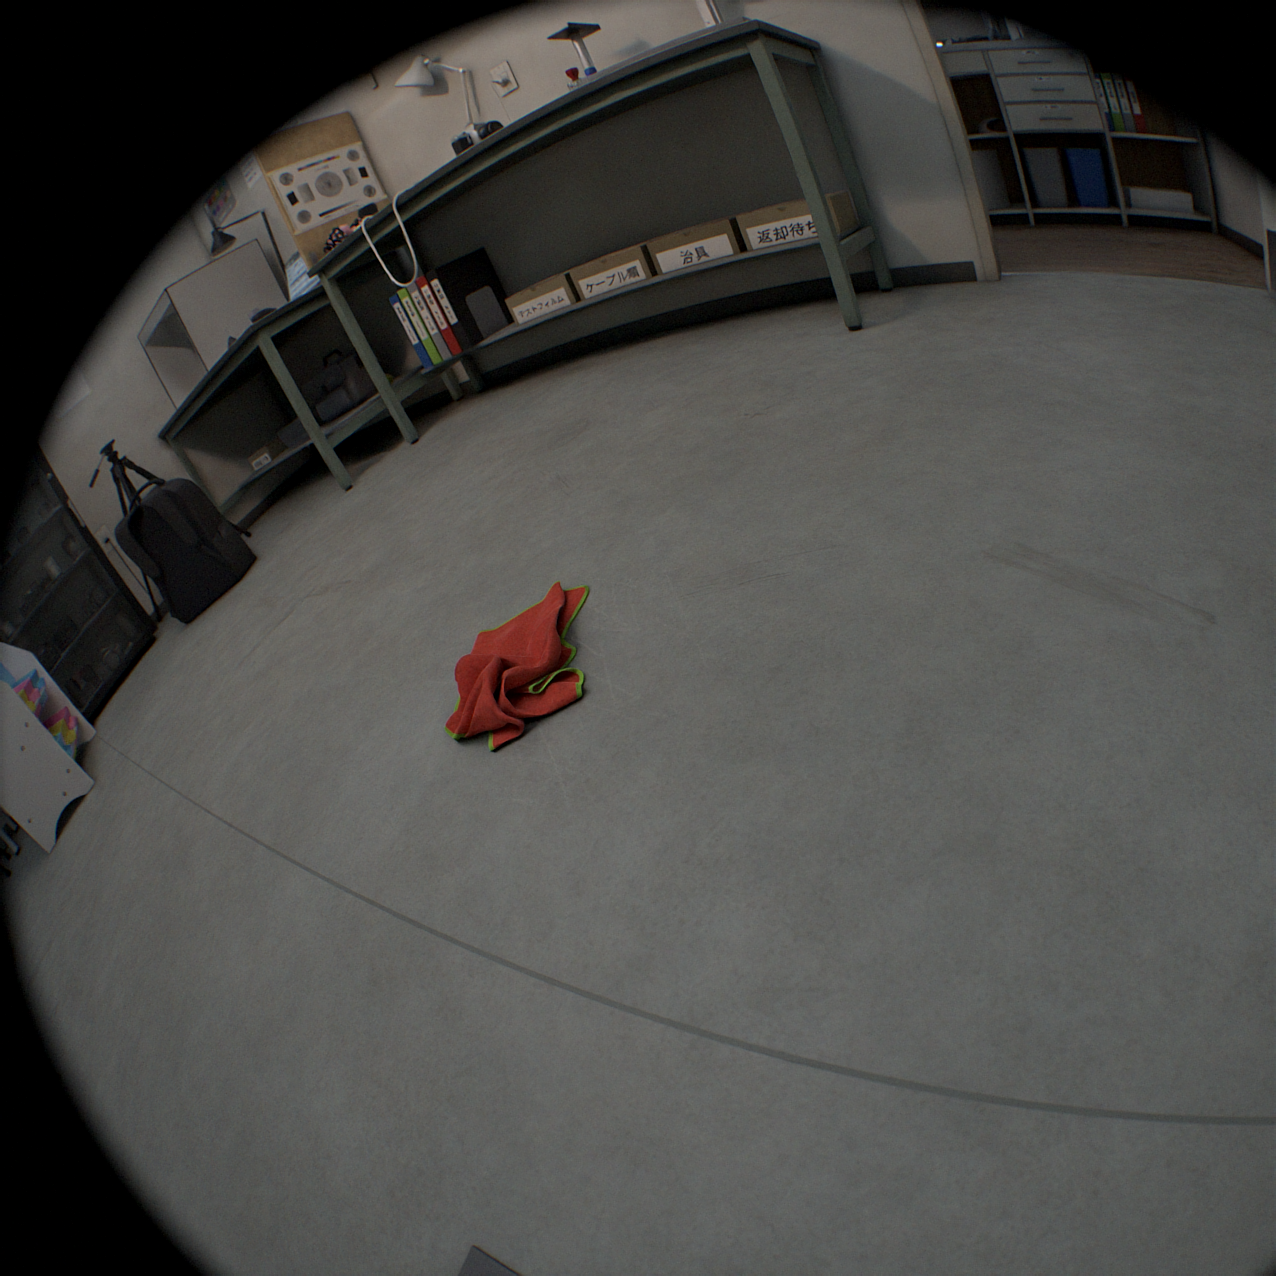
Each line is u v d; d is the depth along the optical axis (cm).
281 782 76.7
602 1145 35.8
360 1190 36.1
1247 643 45.0
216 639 141.4
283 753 81.8
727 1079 37.0
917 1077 33.8
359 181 144.3
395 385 200.0
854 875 44.1
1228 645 45.6
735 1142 34.1
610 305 182.9
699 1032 39.6
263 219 158.5
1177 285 115.8
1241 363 79.2
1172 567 53.4
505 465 132.1
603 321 188.4
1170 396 75.6
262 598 144.9
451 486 137.1
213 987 54.8
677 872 48.6
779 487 83.6
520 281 182.1
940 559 63.7
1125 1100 28.5
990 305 122.5
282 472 265.0
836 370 111.1
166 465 204.6
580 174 145.7
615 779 57.0
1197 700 43.5
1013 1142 29.4
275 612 129.9
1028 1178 27.7
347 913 56.1
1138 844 38.3
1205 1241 20.9
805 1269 27.7
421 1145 38.1
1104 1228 24.1
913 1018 36.3
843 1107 33.9
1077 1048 31.6
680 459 100.5
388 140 138.4
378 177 151.7
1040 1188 27.0
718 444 100.2
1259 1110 24.4
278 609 130.4
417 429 217.3
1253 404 69.4
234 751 89.6
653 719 60.6
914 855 43.6
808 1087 35.3
